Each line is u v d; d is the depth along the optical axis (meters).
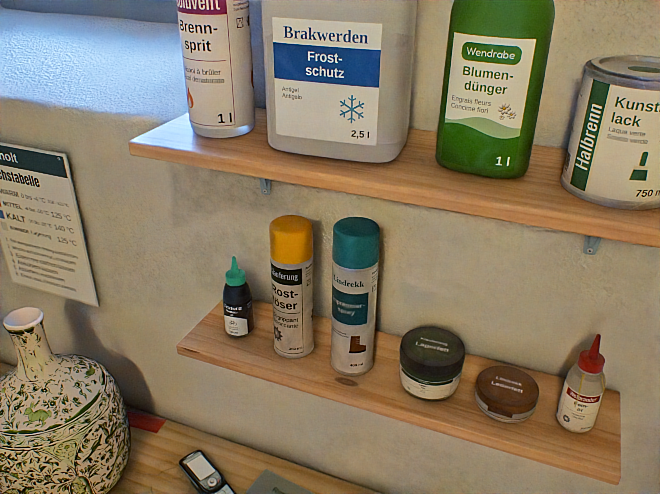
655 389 0.785
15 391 0.918
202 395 1.168
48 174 1.027
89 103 0.960
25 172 1.047
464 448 0.970
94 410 0.942
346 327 0.782
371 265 0.741
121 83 0.998
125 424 1.020
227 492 1.066
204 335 0.896
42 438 0.894
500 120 0.570
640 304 0.741
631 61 0.560
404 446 1.014
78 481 0.941
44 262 1.143
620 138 0.519
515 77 0.548
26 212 1.095
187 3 0.630
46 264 1.143
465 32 0.550
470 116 0.580
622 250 0.718
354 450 1.067
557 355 0.818
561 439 0.725
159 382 1.199
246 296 0.860
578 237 0.732
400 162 0.640
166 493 1.076
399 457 1.029
